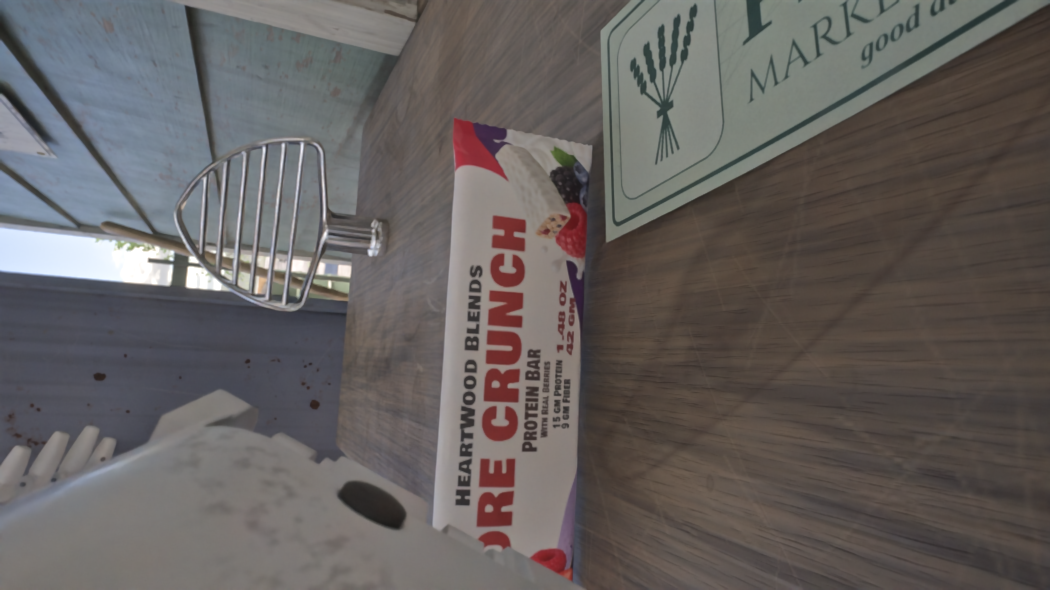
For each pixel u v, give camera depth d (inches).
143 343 30.65
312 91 25.21
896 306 4.03
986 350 3.52
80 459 18.69
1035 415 3.28
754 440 5.03
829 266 4.53
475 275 7.00
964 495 3.56
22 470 17.35
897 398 3.97
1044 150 3.36
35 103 27.99
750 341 5.16
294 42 21.47
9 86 26.36
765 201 5.16
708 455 5.50
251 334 32.51
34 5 20.32
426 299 14.83
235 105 27.62
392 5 18.49
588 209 7.92
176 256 73.01
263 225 52.71
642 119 6.77
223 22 20.74
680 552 5.72
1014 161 3.48
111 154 35.91
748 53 5.46
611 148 7.24
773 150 5.09
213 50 22.77
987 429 3.48
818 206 4.67
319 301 31.42
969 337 3.61
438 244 14.30
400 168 19.10
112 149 34.92
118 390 30.12
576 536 7.44
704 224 5.83
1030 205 3.39
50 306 29.34
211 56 23.26
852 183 4.42
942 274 3.78
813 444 4.51
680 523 5.75
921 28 4.03
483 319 6.98
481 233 7.06
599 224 7.63
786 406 4.76
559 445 7.20
